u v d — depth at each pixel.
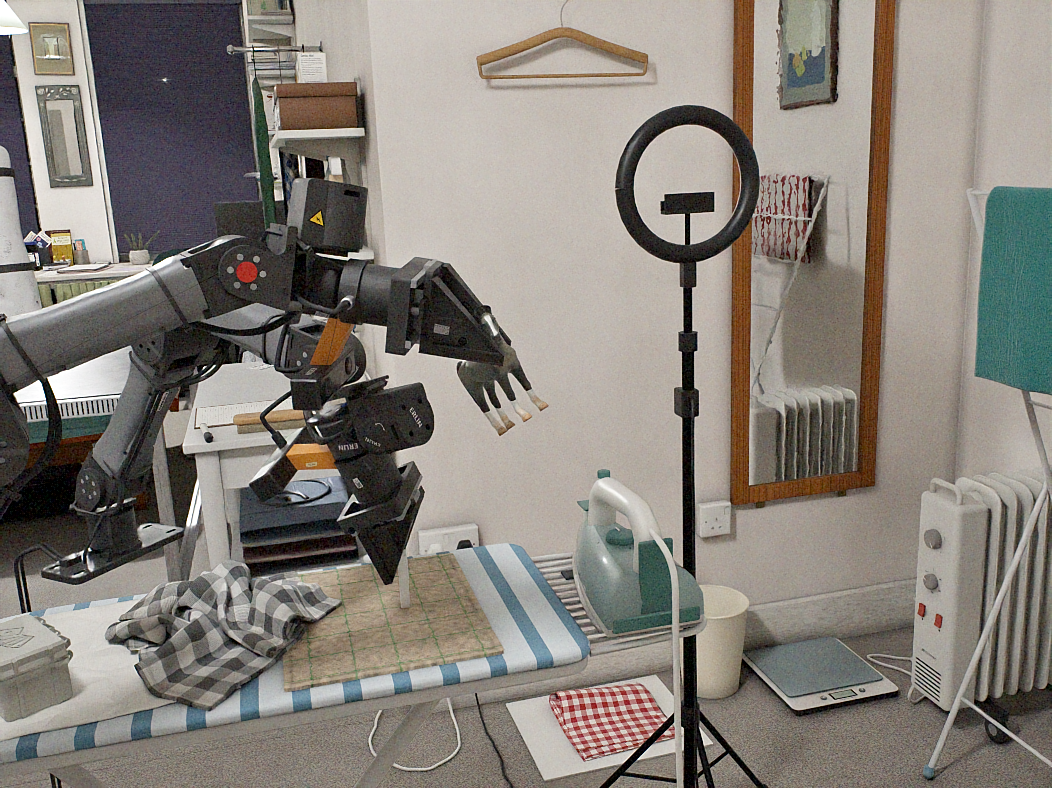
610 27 2.268
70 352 0.809
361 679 0.997
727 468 2.599
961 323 2.695
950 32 2.498
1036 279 1.686
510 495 2.452
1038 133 2.380
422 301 0.873
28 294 2.668
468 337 0.897
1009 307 1.754
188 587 1.117
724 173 2.419
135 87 6.175
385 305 0.892
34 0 5.900
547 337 2.389
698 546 2.627
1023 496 2.207
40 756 0.908
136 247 6.161
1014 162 2.465
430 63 2.180
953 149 2.573
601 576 1.109
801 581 2.739
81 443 4.009
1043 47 2.339
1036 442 2.016
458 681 1.004
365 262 0.906
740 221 1.666
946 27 2.492
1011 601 2.272
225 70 6.290
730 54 2.357
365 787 1.124
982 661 2.271
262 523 2.866
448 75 2.196
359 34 2.311
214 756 2.358
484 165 2.260
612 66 2.288
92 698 0.979
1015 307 1.739
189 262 0.838
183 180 6.364
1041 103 2.362
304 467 1.082
